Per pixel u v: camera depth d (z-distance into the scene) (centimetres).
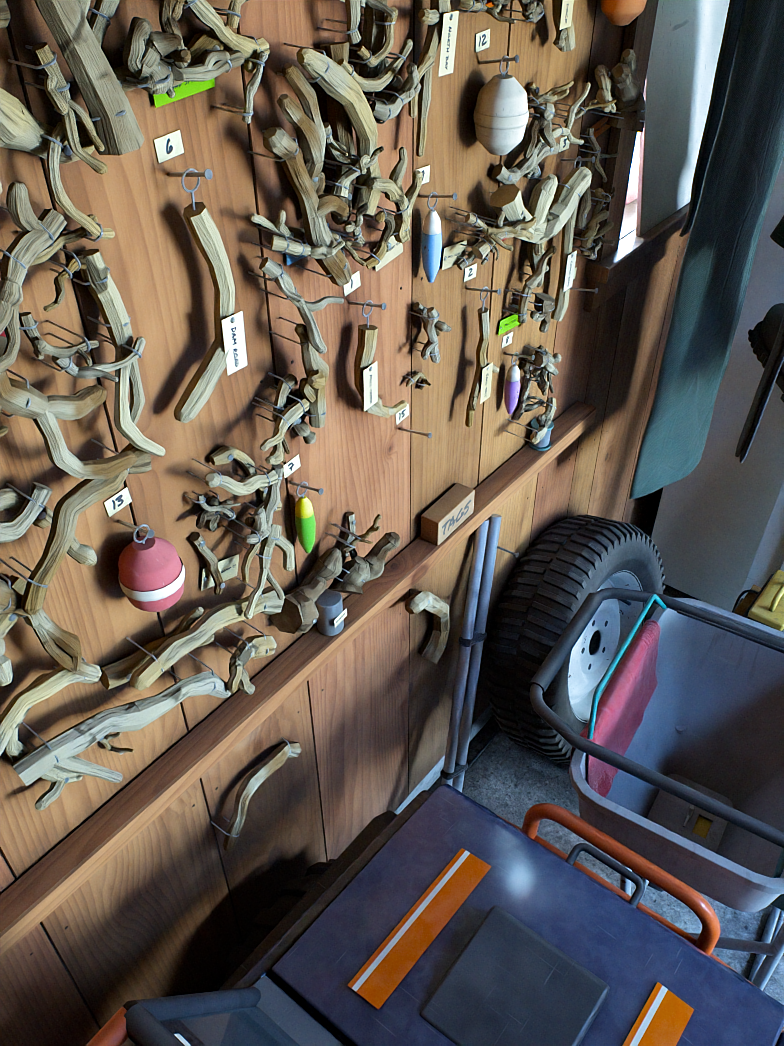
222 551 109.8
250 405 102.9
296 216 96.3
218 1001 100.6
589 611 160.8
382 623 152.5
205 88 80.0
